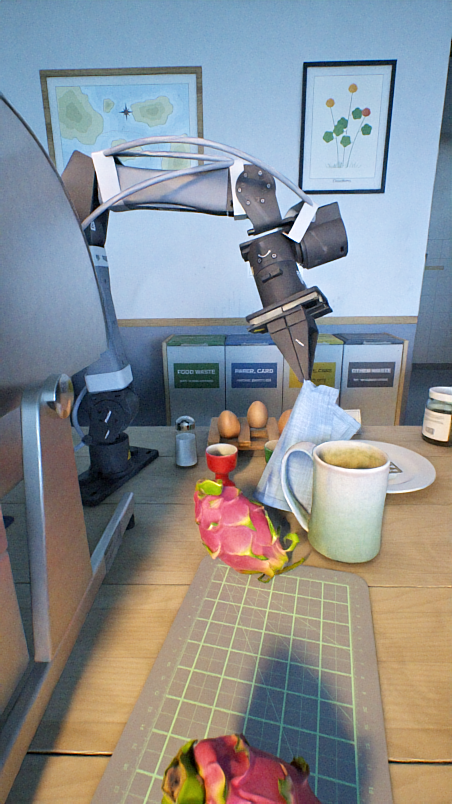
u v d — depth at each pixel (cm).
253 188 51.1
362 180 187.0
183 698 30.9
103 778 26.0
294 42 173.4
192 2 170.3
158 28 173.3
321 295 52.7
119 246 199.4
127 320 208.8
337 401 188.1
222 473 60.0
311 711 29.8
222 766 18.0
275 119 181.8
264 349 182.0
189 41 174.3
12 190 28.8
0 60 178.3
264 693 31.1
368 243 195.7
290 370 184.3
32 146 31.7
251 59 175.6
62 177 51.1
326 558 46.5
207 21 172.1
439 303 463.6
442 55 173.2
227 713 29.8
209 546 42.5
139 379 218.8
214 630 36.8
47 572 29.3
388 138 181.0
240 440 72.8
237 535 40.9
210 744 18.7
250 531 41.2
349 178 186.9
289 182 47.5
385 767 26.3
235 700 30.7
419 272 198.9
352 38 172.4
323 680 32.1
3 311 27.7
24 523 54.0
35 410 28.0
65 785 25.9
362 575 43.8
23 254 30.3
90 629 37.5
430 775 26.2
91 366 58.7
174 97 179.6
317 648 34.9
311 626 37.1
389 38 172.0
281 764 19.5
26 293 30.7
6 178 28.1
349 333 200.4
